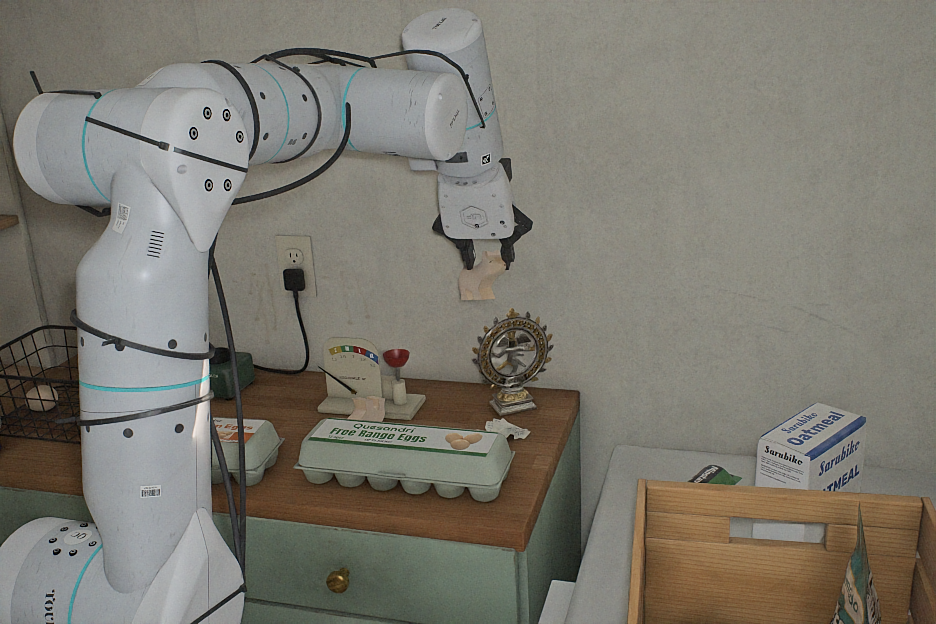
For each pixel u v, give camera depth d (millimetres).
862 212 1401
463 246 1343
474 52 1100
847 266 1434
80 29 1655
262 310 1753
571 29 1425
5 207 1810
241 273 1738
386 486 1329
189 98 727
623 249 1521
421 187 1581
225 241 1723
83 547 803
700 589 1051
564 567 1559
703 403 1575
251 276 1734
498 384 1550
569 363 1617
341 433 1362
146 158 723
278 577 1366
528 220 1303
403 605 1319
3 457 1495
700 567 1041
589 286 1559
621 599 1185
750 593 1039
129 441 743
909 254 1403
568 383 1631
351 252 1660
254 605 1398
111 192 750
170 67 866
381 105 1060
